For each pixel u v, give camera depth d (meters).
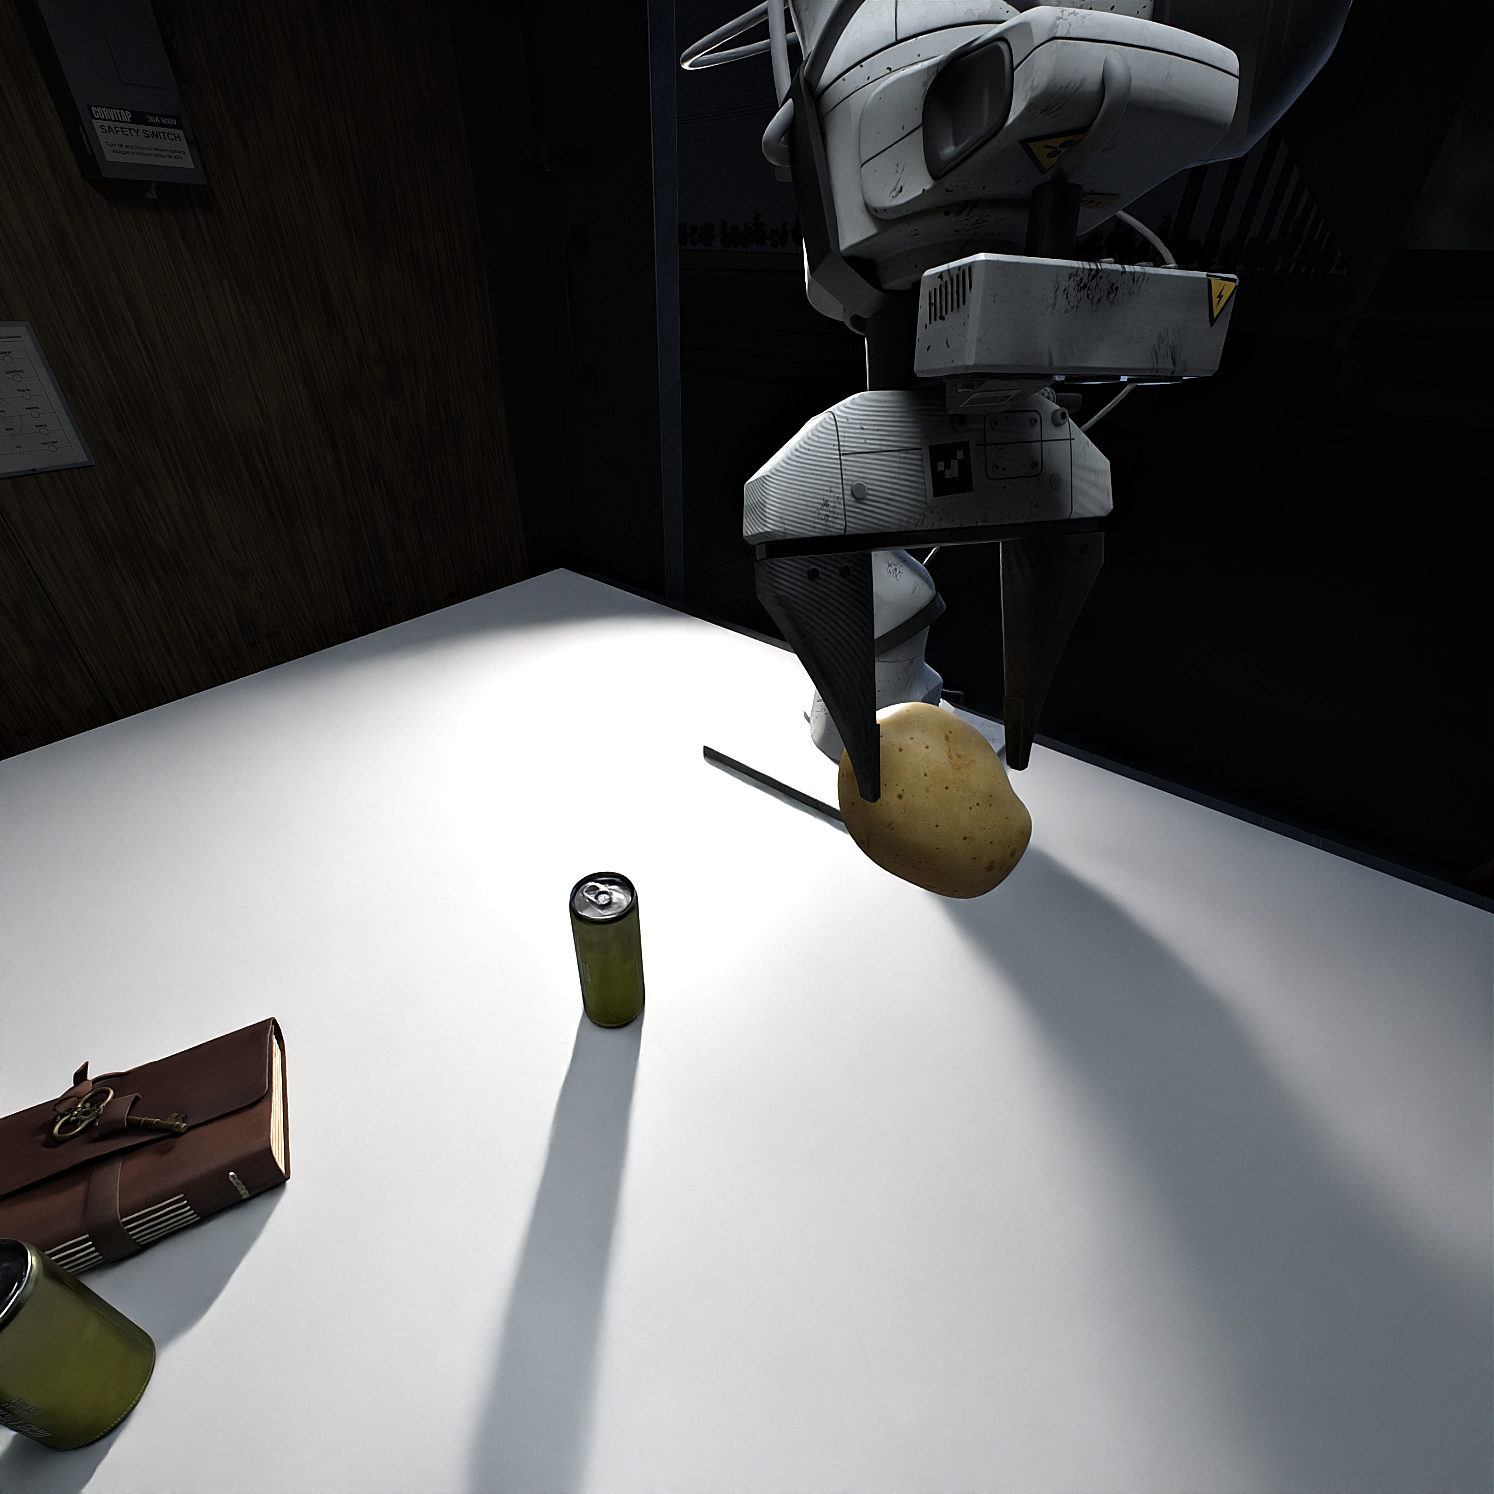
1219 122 0.179
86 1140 0.473
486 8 1.736
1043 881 0.758
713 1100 0.552
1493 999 0.652
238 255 1.548
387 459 1.956
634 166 1.820
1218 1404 0.413
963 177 0.188
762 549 0.242
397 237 1.774
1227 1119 0.552
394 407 1.919
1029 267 0.174
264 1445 0.387
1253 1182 0.515
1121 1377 0.422
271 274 1.605
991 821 0.278
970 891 0.296
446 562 2.212
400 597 2.135
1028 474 0.262
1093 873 0.770
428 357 1.940
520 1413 0.401
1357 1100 0.568
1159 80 0.167
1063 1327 0.441
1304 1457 0.396
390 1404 0.402
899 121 0.199
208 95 1.420
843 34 0.210
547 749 0.928
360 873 0.737
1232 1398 0.416
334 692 1.027
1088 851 0.799
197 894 0.707
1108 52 0.161
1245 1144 0.537
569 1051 0.582
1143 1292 0.457
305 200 1.603
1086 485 0.273
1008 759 0.302
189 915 0.685
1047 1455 0.393
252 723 0.956
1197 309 0.197
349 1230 0.472
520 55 1.834
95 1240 0.433
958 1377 0.420
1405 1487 0.387
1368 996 0.650
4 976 0.623
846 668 0.254
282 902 0.702
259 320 1.619
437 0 1.658
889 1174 0.511
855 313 0.245
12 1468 0.377
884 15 0.201
